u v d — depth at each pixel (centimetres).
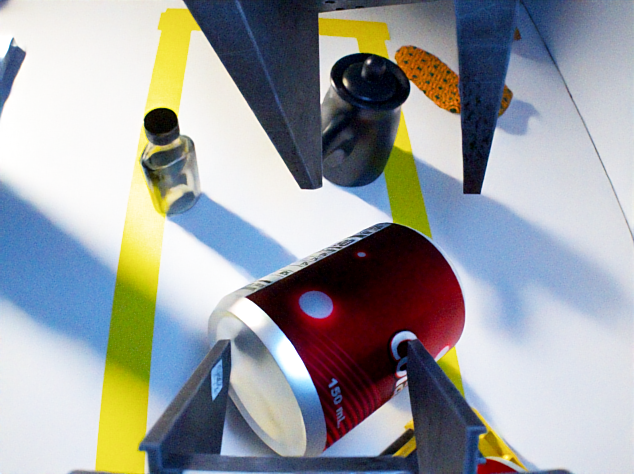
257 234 42.6
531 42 63.2
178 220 42.3
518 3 10.8
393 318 16.2
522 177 50.1
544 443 36.3
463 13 11.4
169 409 10.6
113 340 36.2
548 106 56.7
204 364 14.0
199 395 12.1
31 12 54.1
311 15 18.1
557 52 60.8
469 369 38.8
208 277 40.0
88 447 32.1
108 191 42.8
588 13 53.8
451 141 51.2
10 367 33.9
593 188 50.9
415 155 49.5
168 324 37.5
